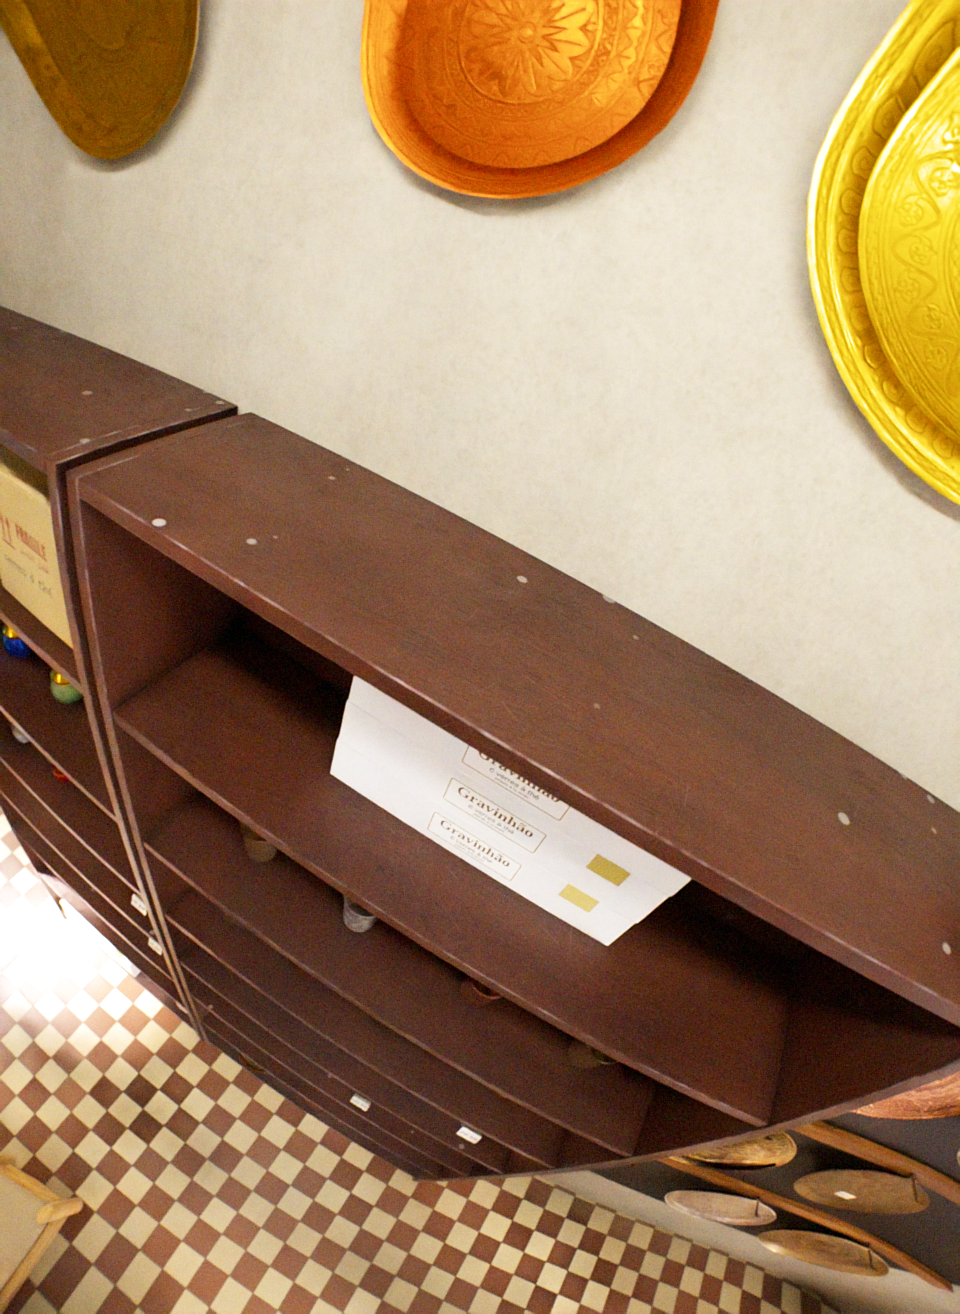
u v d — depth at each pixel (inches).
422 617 18.20
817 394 15.93
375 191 17.87
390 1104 46.84
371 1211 66.69
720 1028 24.18
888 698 19.72
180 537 17.39
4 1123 57.08
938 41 9.68
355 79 15.49
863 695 20.14
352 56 15.01
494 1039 32.77
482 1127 38.11
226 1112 70.89
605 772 15.85
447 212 17.46
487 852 25.82
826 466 16.92
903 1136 33.04
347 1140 73.61
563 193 15.73
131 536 22.03
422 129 15.77
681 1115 28.01
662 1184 57.03
